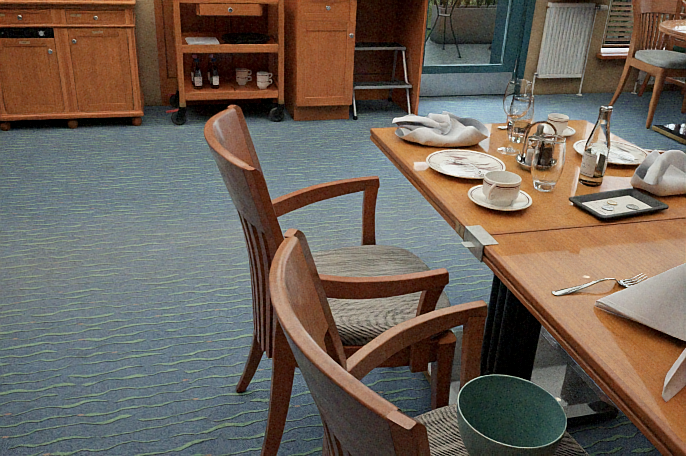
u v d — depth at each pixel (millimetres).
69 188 3392
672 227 1477
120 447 1809
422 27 4522
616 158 1867
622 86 5128
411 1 4680
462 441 1207
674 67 4668
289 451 1822
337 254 1841
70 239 2890
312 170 3773
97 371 2094
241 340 2276
